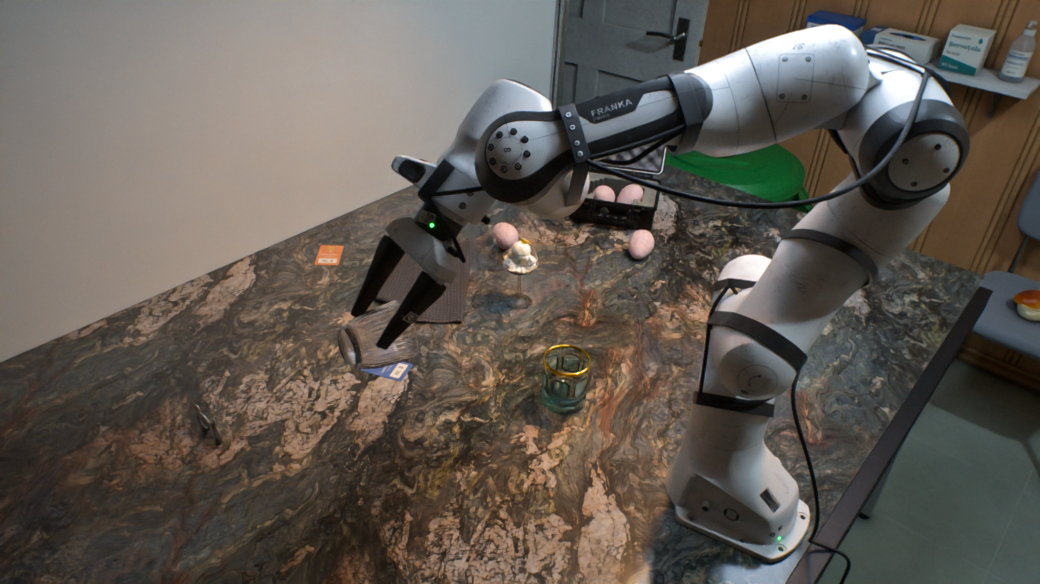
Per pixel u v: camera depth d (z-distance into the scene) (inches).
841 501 48.92
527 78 91.32
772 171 99.05
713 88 31.75
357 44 70.25
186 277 66.02
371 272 40.03
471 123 36.71
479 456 50.77
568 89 125.84
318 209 74.39
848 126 33.24
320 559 43.78
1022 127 98.63
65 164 54.73
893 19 103.68
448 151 37.36
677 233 76.58
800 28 112.36
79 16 51.69
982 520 90.09
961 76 95.05
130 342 59.23
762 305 38.31
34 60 50.66
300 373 56.97
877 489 86.58
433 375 57.35
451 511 46.94
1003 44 96.49
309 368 57.48
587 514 47.14
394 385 56.26
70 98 53.27
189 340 59.70
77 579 42.16
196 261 66.16
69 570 42.61
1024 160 100.03
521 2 85.21
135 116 57.22
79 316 60.00
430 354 59.38
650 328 63.25
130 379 55.74
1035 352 88.89
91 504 46.38
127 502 46.60
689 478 45.90
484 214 38.15
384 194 80.51
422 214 37.80
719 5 119.16
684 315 64.96
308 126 69.63
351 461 49.99
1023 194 101.53
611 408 55.09
